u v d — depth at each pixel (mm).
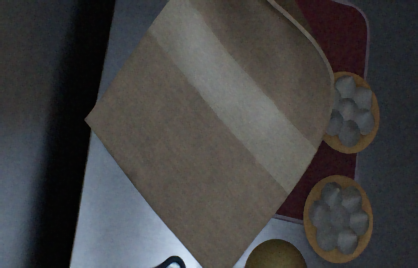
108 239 625
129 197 636
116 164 644
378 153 658
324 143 655
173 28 621
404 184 651
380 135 663
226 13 634
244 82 620
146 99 634
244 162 622
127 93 638
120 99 641
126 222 630
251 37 638
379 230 638
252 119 619
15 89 462
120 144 641
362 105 638
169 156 632
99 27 760
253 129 619
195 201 627
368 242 634
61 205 675
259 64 624
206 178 628
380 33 694
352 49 684
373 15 699
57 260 683
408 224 640
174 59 624
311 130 596
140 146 637
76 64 663
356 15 694
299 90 612
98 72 795
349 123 631
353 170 649
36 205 567
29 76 495
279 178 612
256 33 644
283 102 615
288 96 615
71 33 620
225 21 629
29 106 507
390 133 665
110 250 622
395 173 654
